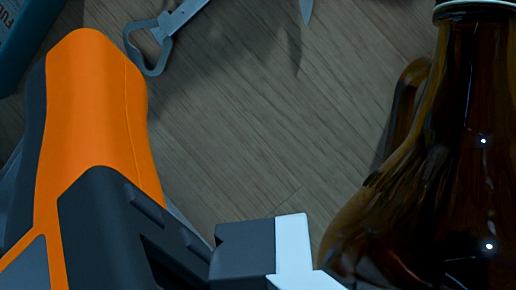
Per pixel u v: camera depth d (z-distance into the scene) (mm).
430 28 268
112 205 91
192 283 99
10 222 116
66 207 97
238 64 314
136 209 98
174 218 115
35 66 171
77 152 118
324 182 315
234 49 312
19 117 394
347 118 299
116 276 76
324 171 313
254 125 322
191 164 347
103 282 77
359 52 285
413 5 268
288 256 81
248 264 81
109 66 160
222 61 317
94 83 147
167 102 340
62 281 84
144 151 142
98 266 80
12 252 101
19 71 369
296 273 77
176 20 313
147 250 93
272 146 321
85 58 156
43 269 90
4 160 414
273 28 300
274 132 318
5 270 98
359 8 279
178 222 115
